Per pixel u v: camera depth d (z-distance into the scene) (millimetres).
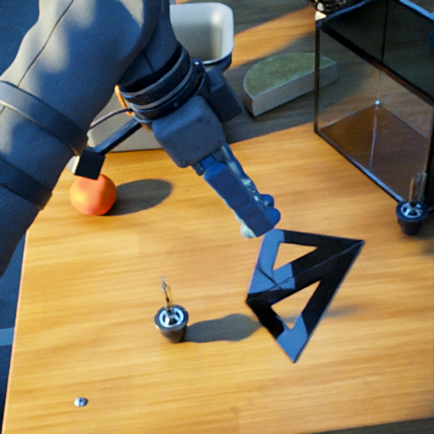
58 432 662
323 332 715
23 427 668
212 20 905
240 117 968
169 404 672
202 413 663
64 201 879
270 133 939
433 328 708
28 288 786
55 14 528
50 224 853
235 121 963
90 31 526
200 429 652
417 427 654
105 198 834
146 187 885
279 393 671
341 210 831
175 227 833
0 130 511
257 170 891
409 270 761
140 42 541
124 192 882
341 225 815
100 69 533
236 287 763
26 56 524
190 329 730
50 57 521
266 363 695
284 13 1146
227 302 750
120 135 618
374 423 644
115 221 848
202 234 822
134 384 690
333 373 682
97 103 542
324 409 656
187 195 869
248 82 972
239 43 1095
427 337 702
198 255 800
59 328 744
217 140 597
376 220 816
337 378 678
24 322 753
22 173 512
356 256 781
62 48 520
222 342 716
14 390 697
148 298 762
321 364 690
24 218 523
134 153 933
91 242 827
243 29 1122
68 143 530
